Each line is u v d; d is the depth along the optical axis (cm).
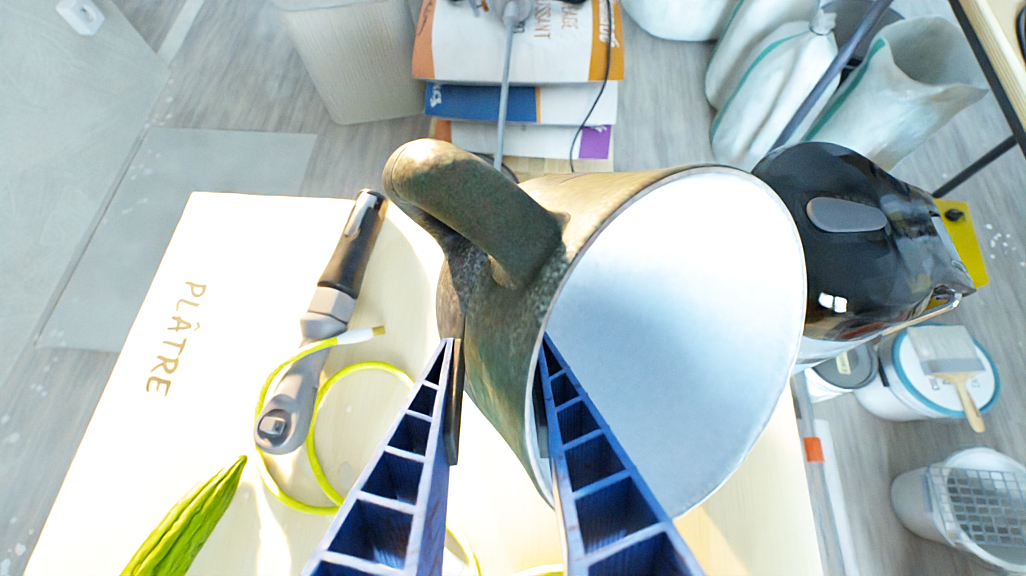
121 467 36.8
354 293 40.4
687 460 13.4
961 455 90.8
